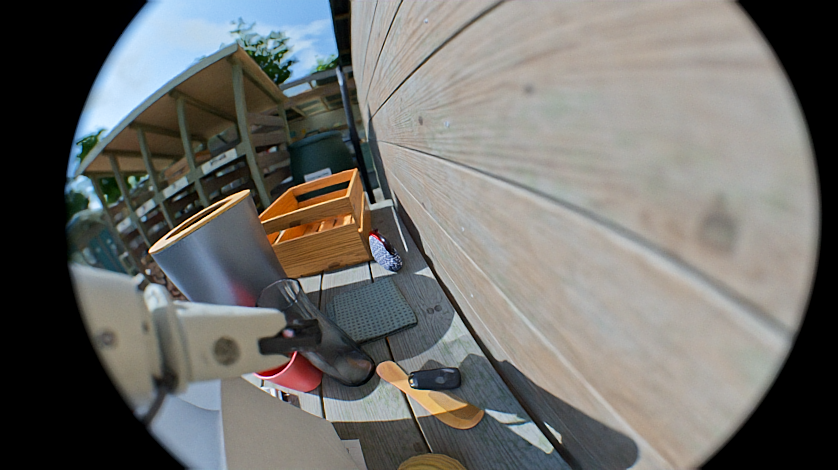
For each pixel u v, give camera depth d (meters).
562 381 0.120
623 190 0.061
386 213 0.856
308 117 5.055
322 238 0.503
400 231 0.702
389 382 0.249
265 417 0.079
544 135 0.091
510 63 0.087
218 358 0.058
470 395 0.222
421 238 0.568
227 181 1.122
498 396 0.212
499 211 0.154
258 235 0.291
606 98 0.053
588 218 0.085
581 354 0.097
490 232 0.179
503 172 0.135
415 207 0.494
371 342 0.328
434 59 0.157
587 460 0.071
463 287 0.325
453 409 0.203
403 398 0.225
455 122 0.172
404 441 0.155
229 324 0.074
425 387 0.230
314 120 4.999
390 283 0.459
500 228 0.161
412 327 0.358
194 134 0.991
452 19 0.104
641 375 0.051
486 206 0.171
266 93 1.106
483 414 0.187
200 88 0.587
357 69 1.073
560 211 0.098
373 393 0.232
